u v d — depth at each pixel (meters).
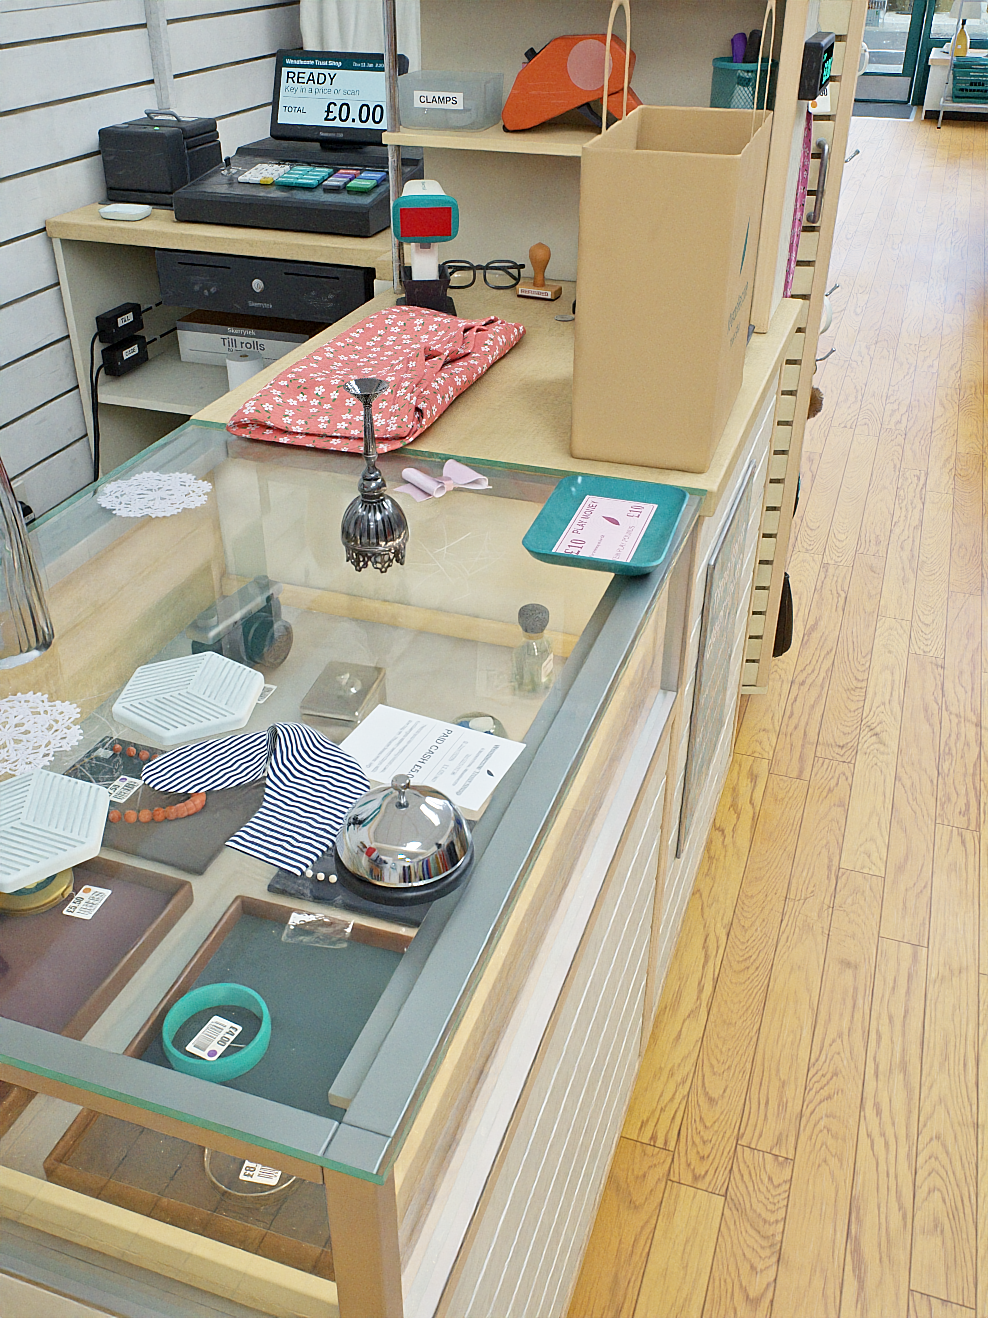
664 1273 1.466
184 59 2.509
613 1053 1.344
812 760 2.340
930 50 9.559
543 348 1.560
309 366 1.393
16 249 2.141
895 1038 1.769
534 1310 1.124
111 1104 0.604
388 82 1.623
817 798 2.241
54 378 2.298
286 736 0.790
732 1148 1.613
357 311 1.699
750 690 2.415
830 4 1.778
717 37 1.603
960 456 3.618
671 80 1.647
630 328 1.166
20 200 2.129
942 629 2.761
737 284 1.220
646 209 1.106
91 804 0.755
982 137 8.466
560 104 1.612
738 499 1.514
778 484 2.182
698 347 1.156
